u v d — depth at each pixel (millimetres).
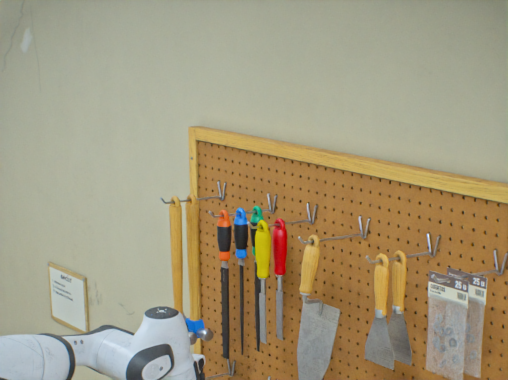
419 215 1944
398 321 1915
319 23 2094
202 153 2442
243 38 2288
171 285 2699
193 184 2483
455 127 1872
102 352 2192
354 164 2044
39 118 3092
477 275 1750
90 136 2880
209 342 2565
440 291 1762
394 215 1994
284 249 2135
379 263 1862
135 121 2688
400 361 1930
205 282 2530
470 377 1919
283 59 2198
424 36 1889
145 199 2720
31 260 3309
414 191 1942
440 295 1764
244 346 2454
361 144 2065
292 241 2245
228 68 2349
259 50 2254
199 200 2486
